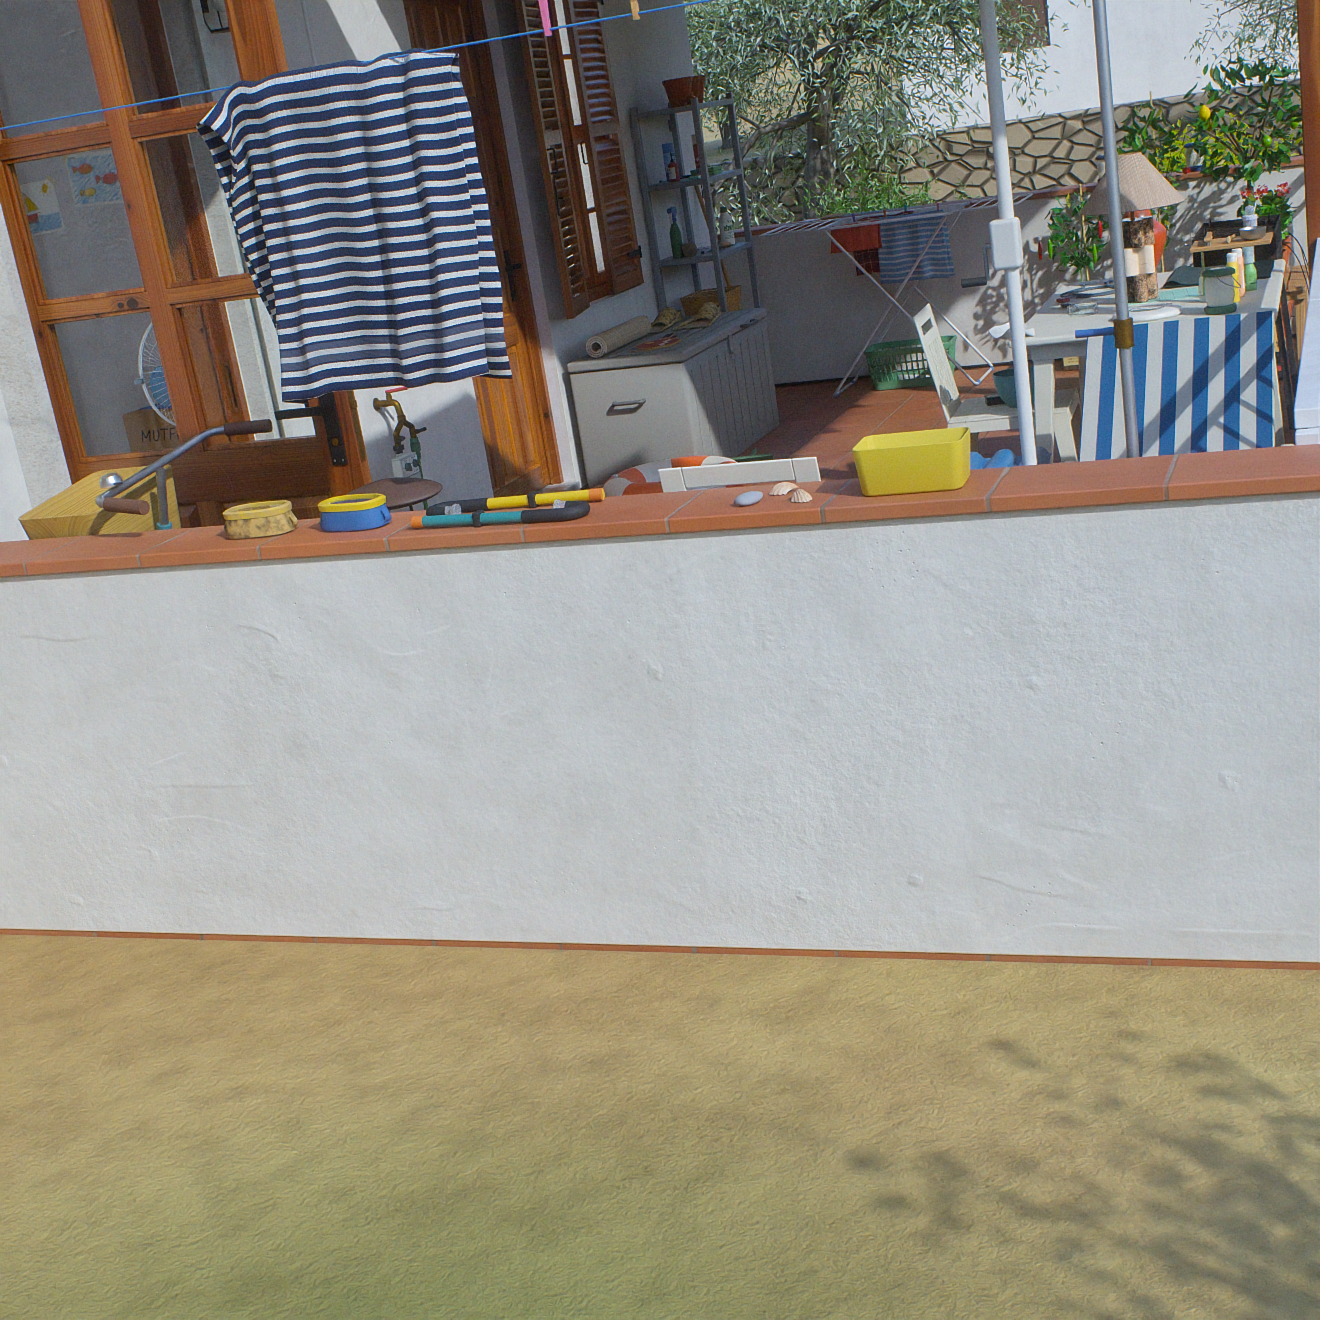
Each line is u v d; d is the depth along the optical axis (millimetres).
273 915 3995
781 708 3400
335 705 3749
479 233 3568
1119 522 3066
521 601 3516
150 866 4071
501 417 7828
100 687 3948
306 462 4658
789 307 10192
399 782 3758
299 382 3736
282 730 3817
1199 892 3237
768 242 10110
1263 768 3122
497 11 7680
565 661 3526
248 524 3744
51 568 3866
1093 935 3335
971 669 3245
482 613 3555
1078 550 3106
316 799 3847
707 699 3447
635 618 3443
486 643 3574
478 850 3747
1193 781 3172
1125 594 3104
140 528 4232
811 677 3358
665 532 3345
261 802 3901
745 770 3470
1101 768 3222
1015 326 4760
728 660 3405
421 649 3631
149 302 4661
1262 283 6330
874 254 9572
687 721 3478
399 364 3690
